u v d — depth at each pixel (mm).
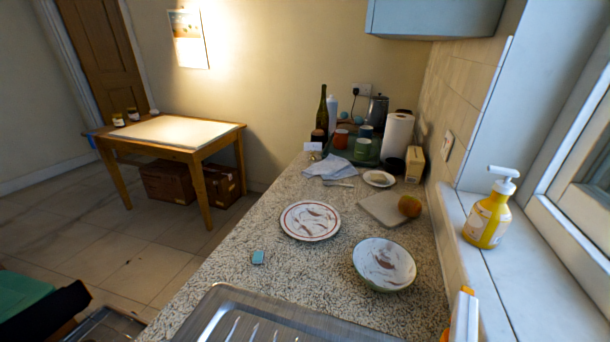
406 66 1619
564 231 462
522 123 559
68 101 2651
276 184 976
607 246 401
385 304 546
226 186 2163
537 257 465
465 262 446
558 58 491
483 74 596
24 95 2329
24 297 1084
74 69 2520
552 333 342
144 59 2186
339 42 1669
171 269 1652
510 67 519
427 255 677
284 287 573
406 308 539
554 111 532
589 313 370
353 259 581
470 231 482
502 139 585
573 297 393
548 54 493
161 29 2006
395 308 538
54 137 2589
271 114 2070
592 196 448
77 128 2768
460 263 451
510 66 518
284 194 915
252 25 1784
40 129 2475
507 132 576
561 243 464
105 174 2711
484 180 641
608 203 430
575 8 454
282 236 720
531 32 485
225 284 570
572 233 449
